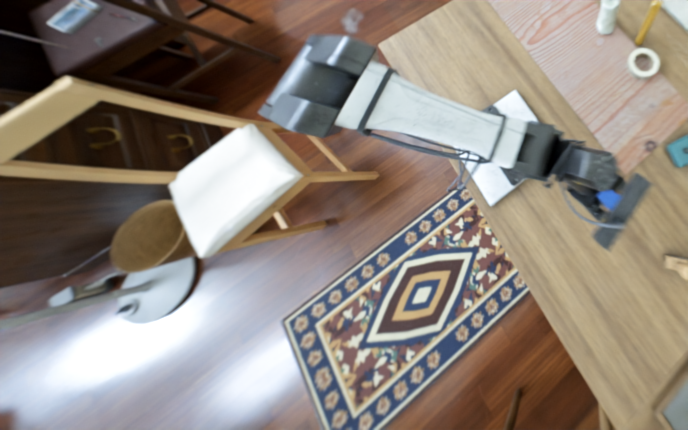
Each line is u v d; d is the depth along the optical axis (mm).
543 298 524
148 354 1134
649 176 601
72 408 1075
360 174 1268
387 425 1082
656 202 585
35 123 693
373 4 1696
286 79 244
